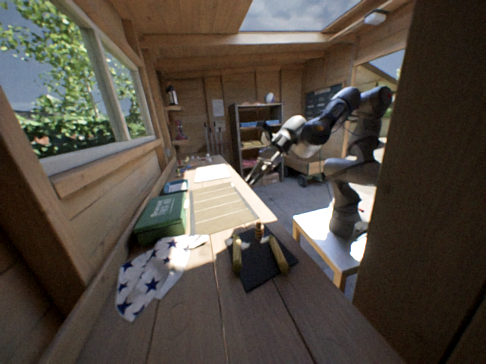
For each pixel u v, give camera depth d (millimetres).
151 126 1337
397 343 346
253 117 3226
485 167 202
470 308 235
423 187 262
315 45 2409
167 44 1503
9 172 274
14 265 302
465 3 196
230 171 1356
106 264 417
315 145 531
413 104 257
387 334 365
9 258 296
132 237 570
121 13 1077
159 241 537
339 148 2830
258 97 3079
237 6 1275
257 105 2616
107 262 423
